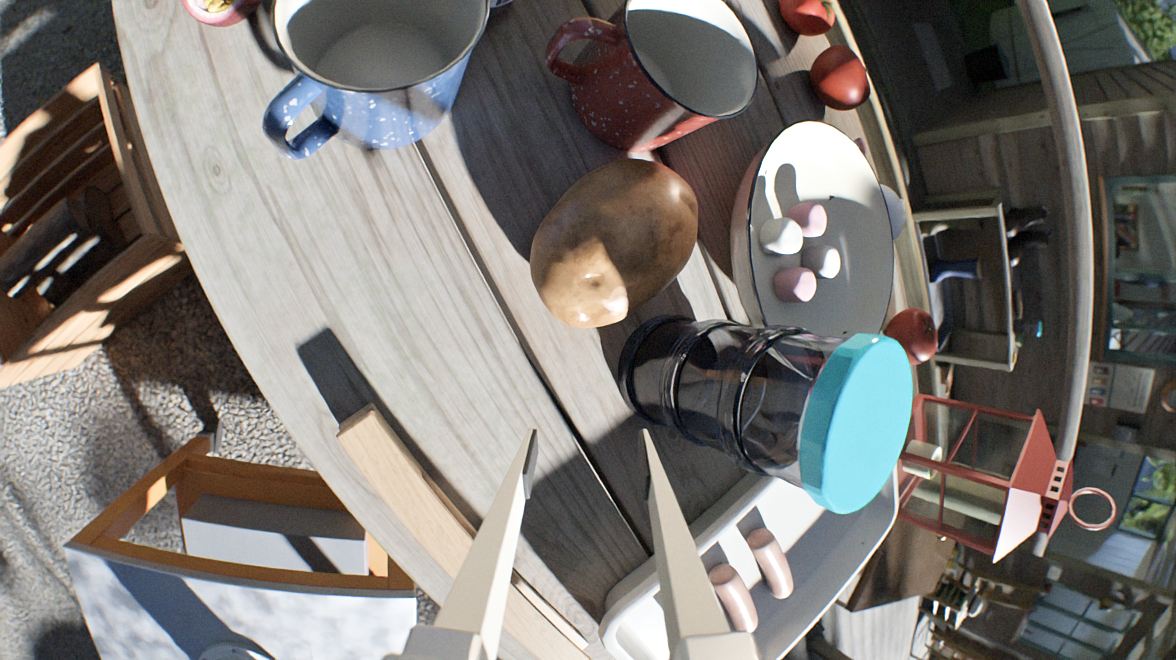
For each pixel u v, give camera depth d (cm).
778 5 31.7
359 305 20.2
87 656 45.3
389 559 47.4
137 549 28.5
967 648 309.3
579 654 23.0
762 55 31.0
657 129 21.6
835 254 31.8
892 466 16.1
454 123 21.4
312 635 35.8
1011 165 141.1
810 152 30.6
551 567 26.5
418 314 21.7
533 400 25.0
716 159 29.4
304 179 18.2
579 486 26.8
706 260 30.4
